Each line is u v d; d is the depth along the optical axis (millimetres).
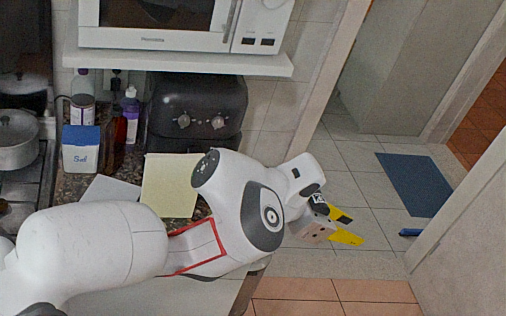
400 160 2966
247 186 681
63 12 1361
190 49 1044
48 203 1412
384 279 2290
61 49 1446
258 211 652
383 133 3154
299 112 1596
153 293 1433
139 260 527
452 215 2046
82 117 1417
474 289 1850
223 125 1235
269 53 1045
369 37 3025
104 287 530
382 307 2178
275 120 1616
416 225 2564
